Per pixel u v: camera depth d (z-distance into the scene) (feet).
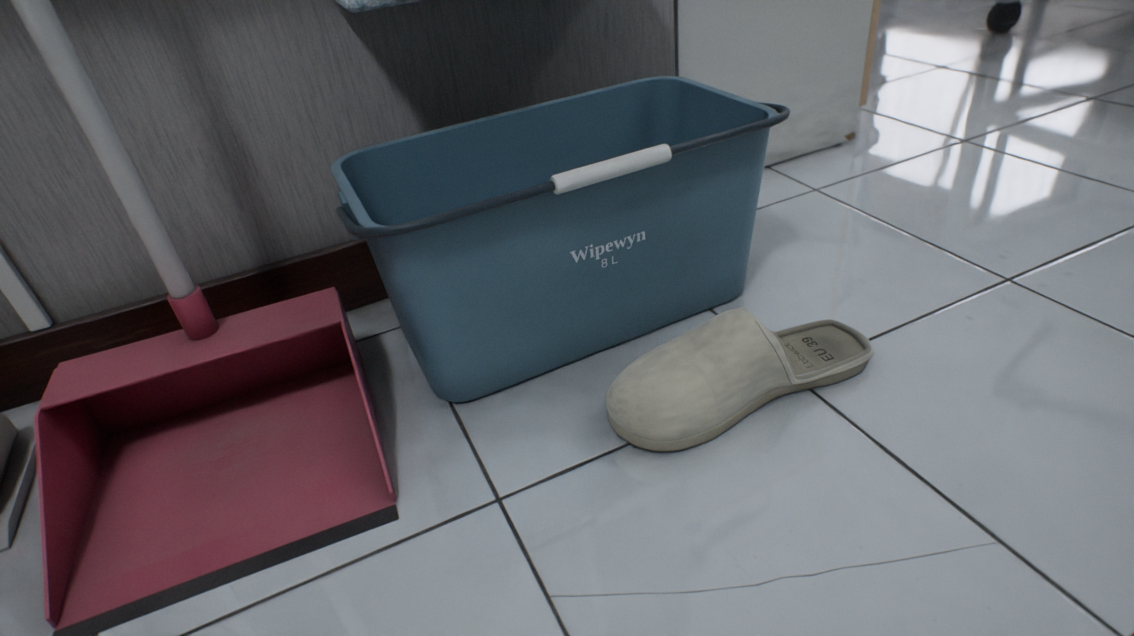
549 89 2.648
